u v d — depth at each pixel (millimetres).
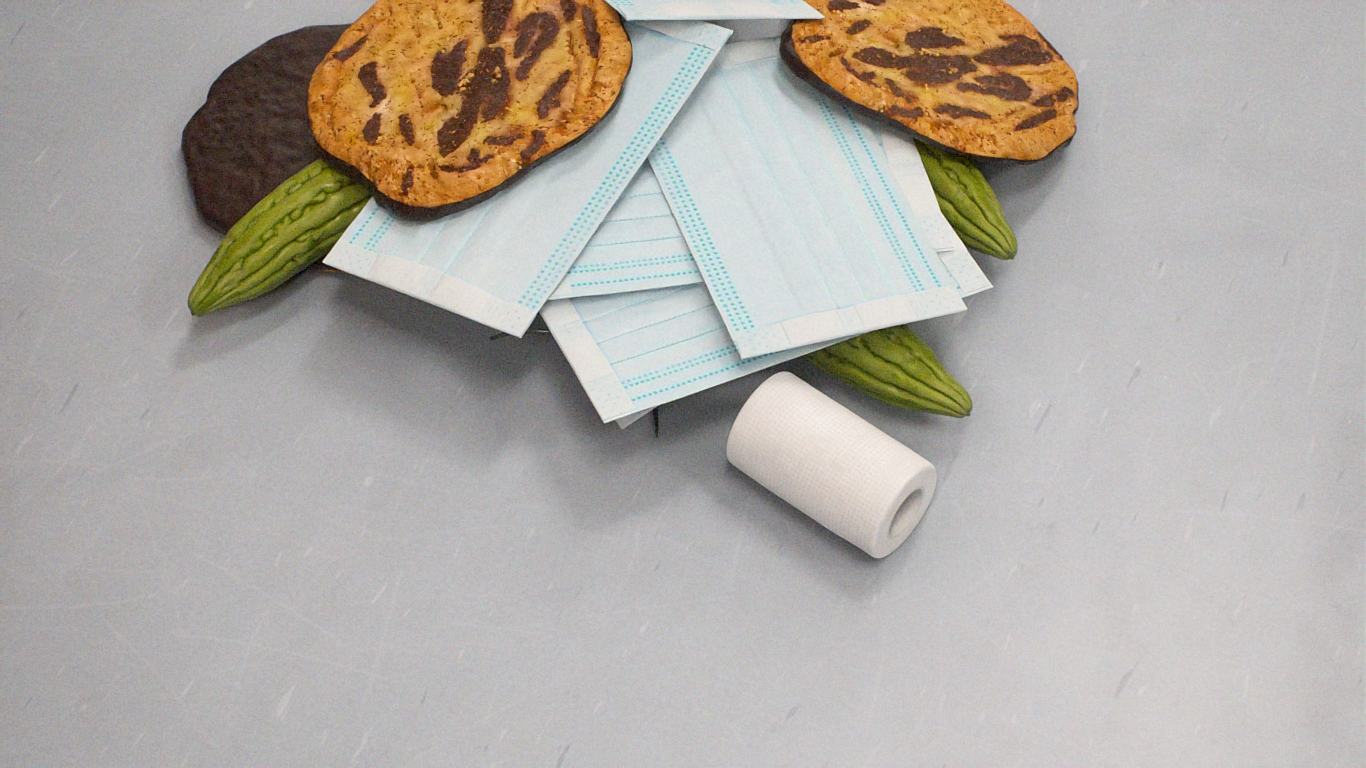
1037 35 1404
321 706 1219
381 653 1233
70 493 1278
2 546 1263
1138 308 1331
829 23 1355
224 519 1270
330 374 1313
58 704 1220
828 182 1308
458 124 1300
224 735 1212
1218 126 1391
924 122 1322
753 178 1306
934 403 1275
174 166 1380
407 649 1234
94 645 1236
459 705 1219
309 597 1248
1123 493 1276
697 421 1298
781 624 1240
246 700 1221
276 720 1215
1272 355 1316
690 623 1240
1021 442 1291
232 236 1306
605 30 1310
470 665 1229
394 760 1205
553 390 1308
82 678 1227
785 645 1234
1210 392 1305
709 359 1259
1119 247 1351
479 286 1266
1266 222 1358
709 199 1300
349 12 1434
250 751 1207
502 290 1263
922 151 1333
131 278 1344
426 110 1310
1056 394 1305
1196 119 1393
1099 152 1382
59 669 1229
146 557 1260
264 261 1301
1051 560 1257
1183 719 1213
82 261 1349
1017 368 1313
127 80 1410
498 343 1322
